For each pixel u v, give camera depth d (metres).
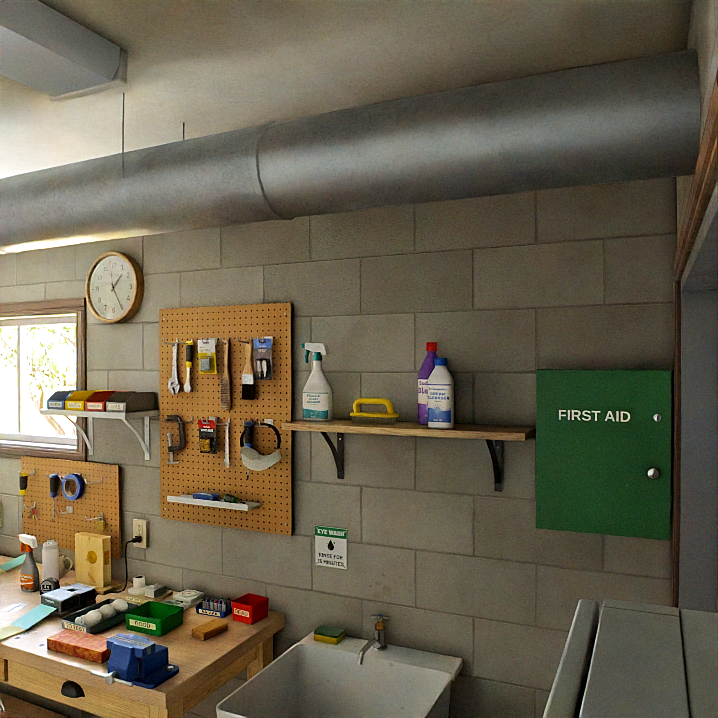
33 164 1.904
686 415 1.591
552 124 1.025
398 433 1.938
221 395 2.431
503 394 2.006
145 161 1.391
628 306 1.851
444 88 1.397
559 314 1.933
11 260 2.974
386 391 2.173
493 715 2.020
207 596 2.495
